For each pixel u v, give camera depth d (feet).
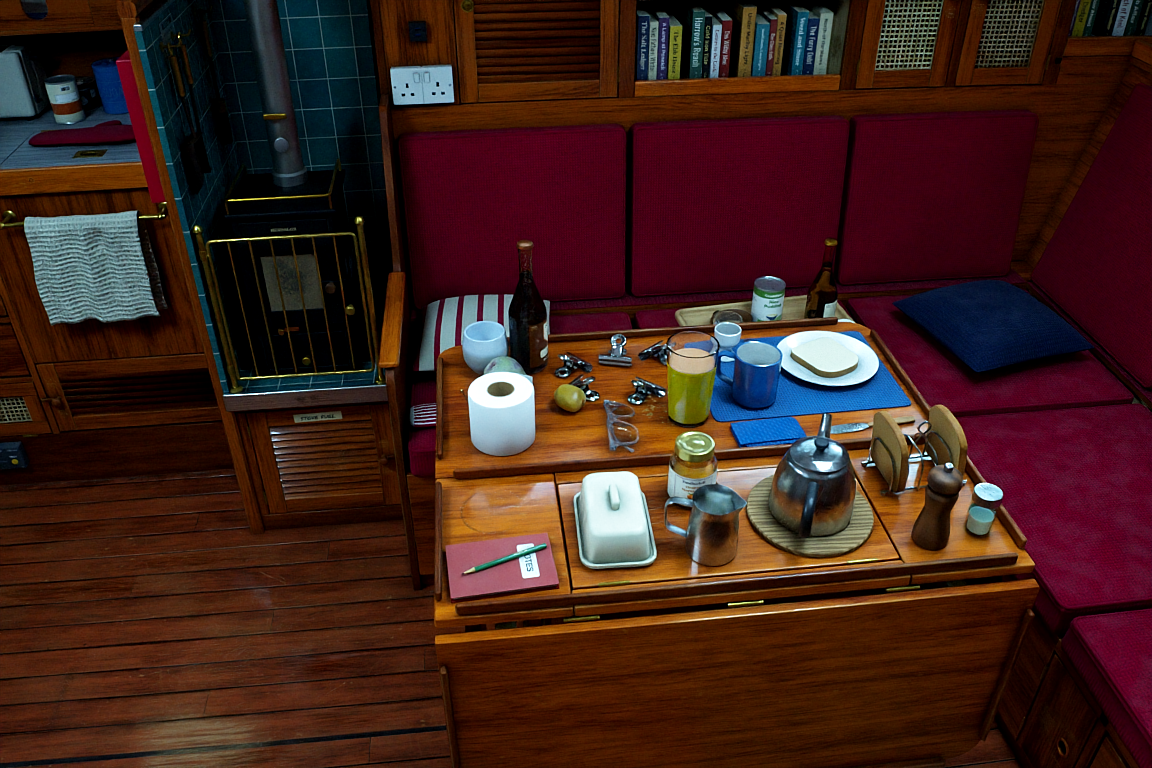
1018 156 8.337
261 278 7.042
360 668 7.012
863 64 7.959
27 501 8.541
